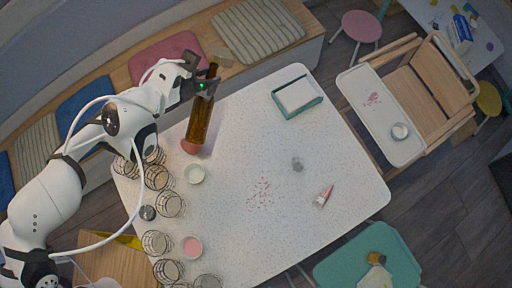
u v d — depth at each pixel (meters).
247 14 1.512
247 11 1.518
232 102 1.080
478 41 1.486
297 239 0.936
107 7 1.164
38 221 0.433
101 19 1.198
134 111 0.583
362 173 0.999
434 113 1.261
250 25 1.489
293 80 1.062
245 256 0.921
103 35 1.283
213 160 1.016
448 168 1.755
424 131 1.235
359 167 1.006
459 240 1.607
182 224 0.951
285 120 1.058
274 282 1.571
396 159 0.983
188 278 0.896
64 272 1.546
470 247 1.587
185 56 0.691
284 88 1.054
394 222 1.662
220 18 1.506
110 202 1.703
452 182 1.726
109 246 1.029
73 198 0.504
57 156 0.524
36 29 0.987
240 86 1.609
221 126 1.053
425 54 1.165
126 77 1.456
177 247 0.927
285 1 1.595
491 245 1.578
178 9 1.477
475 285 1.500
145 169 1.007
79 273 0.987
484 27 1.528
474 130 1.785
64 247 1.600
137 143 0.627
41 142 1.304
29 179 1.241
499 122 1.856
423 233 1.634
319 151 1.024
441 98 1.208
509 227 1.607
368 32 1.723
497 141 1.809
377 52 1.102
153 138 0.658
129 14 1.277
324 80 1.942
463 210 1.666
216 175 1.001
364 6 2.151
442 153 1.787
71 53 1.238
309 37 1.515
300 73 1.114
